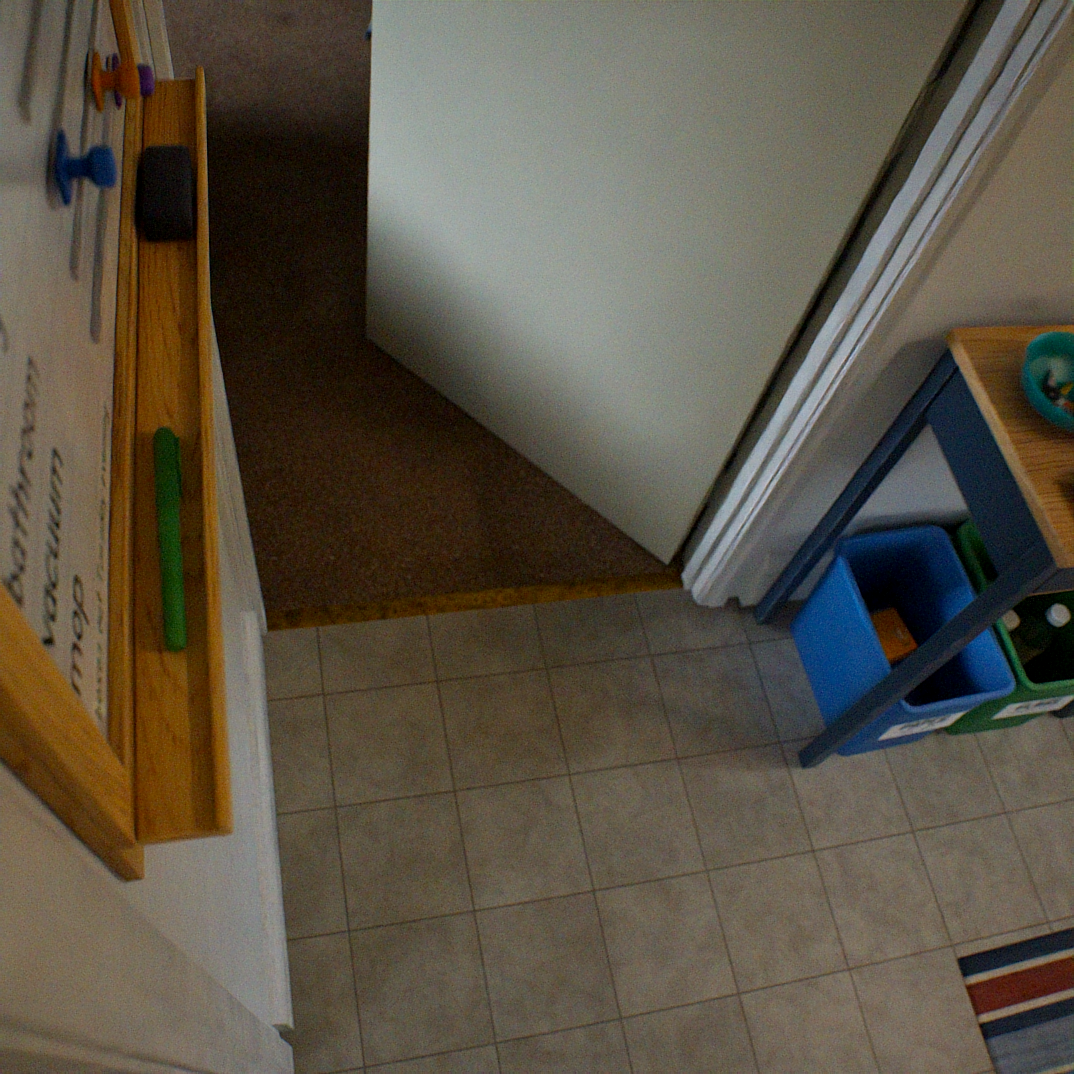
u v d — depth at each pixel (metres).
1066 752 1.863
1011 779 1.818
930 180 1.083
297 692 1.718
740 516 1.680
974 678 1.672
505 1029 1.491
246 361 2.064
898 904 1.670
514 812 1.664
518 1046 1.481
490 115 1.473
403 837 1.618
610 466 1.855
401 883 1.580
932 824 1.752
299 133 2.448
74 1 0.494
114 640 0.478
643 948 1.579
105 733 0.452
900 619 1.780
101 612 0.470
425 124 1.577
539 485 2.006
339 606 1.810
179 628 0.489
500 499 1.976
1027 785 1.816
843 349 1.313
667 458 1.730
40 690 0.318
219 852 0.959
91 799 0.383
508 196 1.563
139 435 0.556
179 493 0.532
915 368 1.360
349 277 2.222
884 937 1.638
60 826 0.403
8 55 0.372
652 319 1.534
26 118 0.387
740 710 1.816
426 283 1.859
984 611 1.243
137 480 0.541
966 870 1.717
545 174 1.480
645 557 1.955
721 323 1.446
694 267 1.410
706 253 1.379
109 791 0.404
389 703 1.731
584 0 1.235
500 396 1.942
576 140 1.397
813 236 1.246
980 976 1.621
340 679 1.741
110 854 0.456
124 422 0.542
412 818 1.636
